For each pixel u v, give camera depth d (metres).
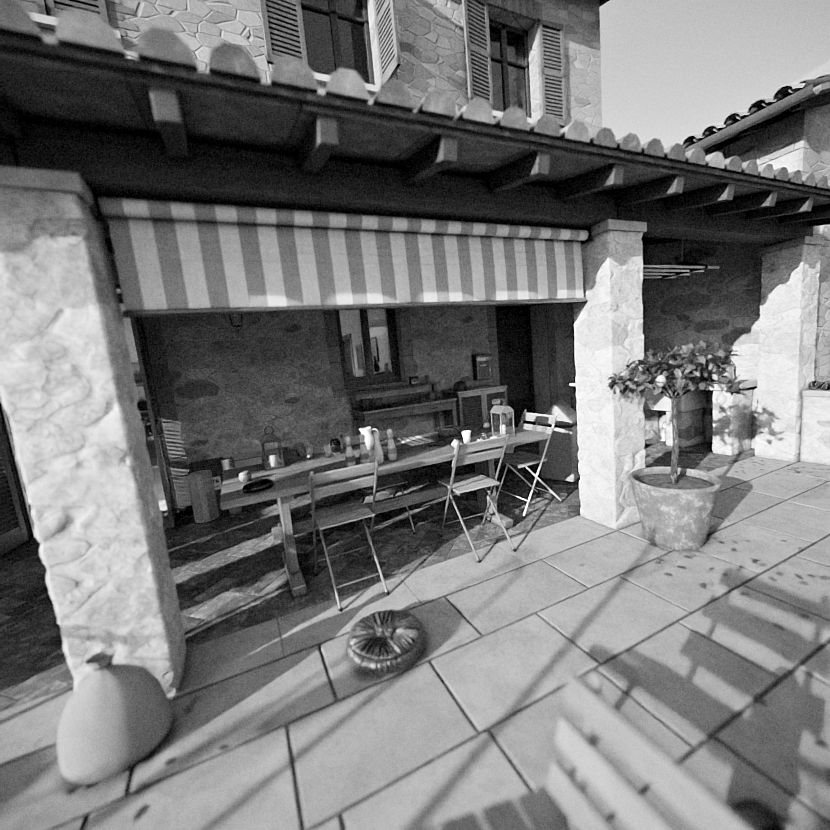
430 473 4.987
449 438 3.301
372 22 5.069
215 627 2.298
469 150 1.959
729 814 0.650
